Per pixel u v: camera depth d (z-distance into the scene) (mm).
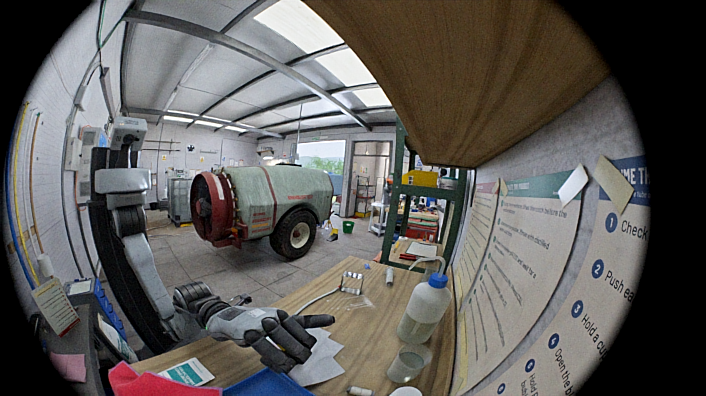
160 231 2690
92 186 270
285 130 6287
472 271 280
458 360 142
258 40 1435
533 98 54
